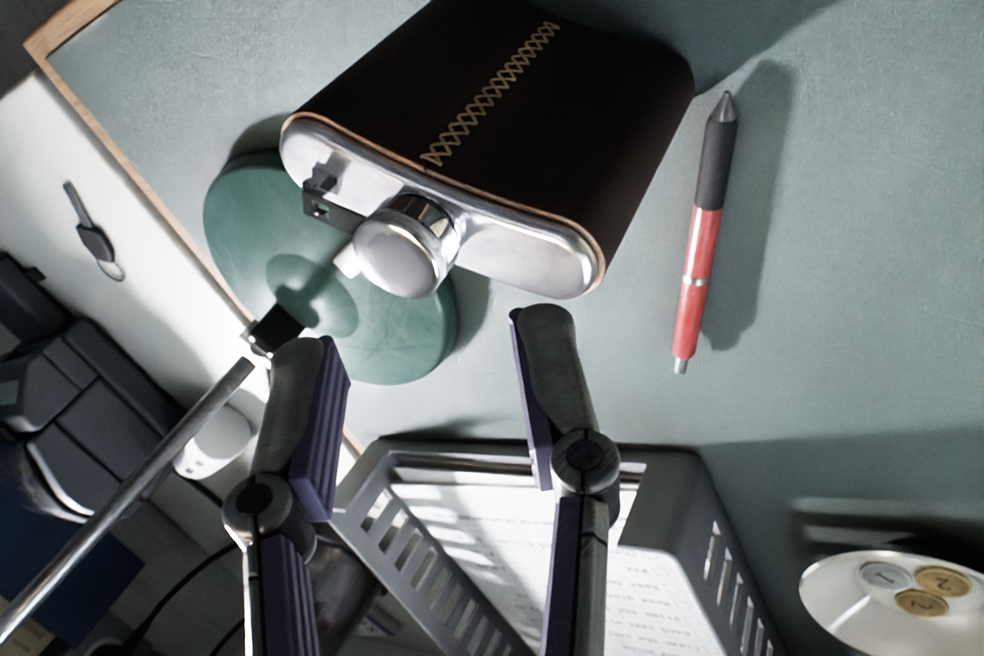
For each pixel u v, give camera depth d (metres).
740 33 0.233
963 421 0.297
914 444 0.316
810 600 0.393
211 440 0.572
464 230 0.189
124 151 0.420
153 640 0.898
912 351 0.285
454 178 0.186
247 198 0.369
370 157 0.188
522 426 0.435
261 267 0.397
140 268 0.504
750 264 0.290
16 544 0.727
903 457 0.324
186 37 0.338
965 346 0.274
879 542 0.369
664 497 0.364
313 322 0.399
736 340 0.320
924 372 0.289
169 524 0.930
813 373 0.314
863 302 0.280
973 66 0.211
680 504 0.358
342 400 0.152
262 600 0.110
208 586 0.962
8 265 0.574
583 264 0.180
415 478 0.512
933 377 0.289
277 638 0.106
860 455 0.334
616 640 0.545
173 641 0.918
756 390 0.335
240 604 0.996
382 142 0.190
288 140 0.194
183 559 0.939
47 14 0.876
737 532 0.415
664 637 0.507
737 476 0.382
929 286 0.264
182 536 0.941
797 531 0.391
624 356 0.357
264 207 0.366
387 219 0.175
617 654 0.561
